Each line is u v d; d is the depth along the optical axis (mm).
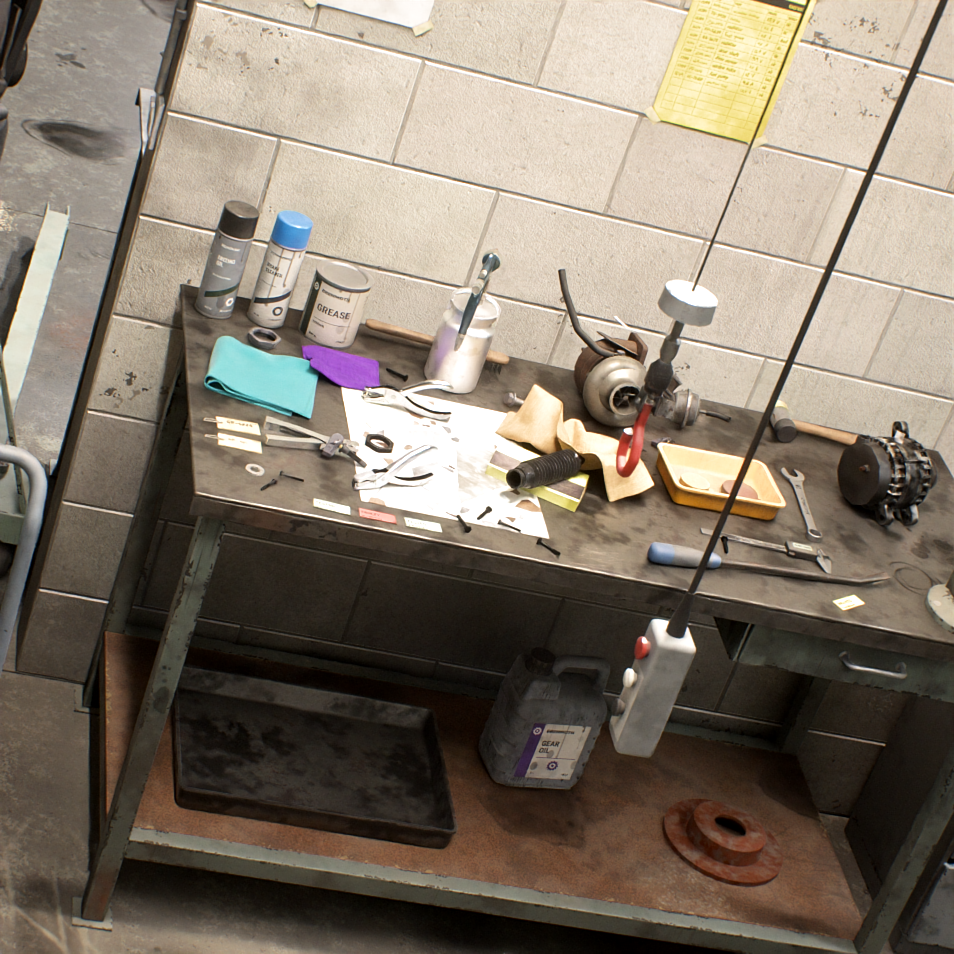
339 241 4287
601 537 3957
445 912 4469
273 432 3913
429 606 4730
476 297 4102
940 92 4290
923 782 4813
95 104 7146
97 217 6502
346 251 4299
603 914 4300
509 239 4330
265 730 4442
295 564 4637
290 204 4237
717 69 4206
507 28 4119
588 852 4441
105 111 7125
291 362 4110
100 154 6851
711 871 4493
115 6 7878
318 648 4748
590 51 4161
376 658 4780
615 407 4265
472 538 3823
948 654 4042
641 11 4135
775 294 4463
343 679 4668
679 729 4891
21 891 4159
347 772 4412
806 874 4599
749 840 4553
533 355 4464
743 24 4168
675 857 4513
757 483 4278
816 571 4091
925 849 4315
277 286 4180
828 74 4243
